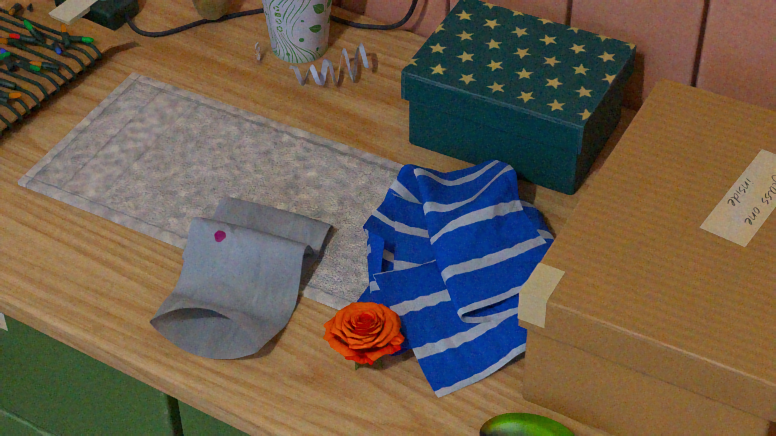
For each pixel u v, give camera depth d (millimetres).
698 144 1122
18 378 1275
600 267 1028
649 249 1040
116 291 1176
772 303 1002
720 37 1248
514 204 1194
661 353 982
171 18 1443
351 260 1193
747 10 1217
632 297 1007
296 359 1122
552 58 1257
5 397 1311
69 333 1150
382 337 1088
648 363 995
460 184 1231
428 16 1410
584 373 1039
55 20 1412
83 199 1249
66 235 1223
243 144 1299
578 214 1067
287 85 1365
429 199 1197
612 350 1004
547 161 1239
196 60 1394
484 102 1224
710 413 1002
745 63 1250
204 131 1312
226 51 1404
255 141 1301
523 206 1207
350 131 1317
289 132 1310
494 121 1233
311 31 1363
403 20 1396
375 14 1446
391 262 1166
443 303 1141
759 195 1079
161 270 1193
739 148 1118
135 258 1203
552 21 1295
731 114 1147
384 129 1318
